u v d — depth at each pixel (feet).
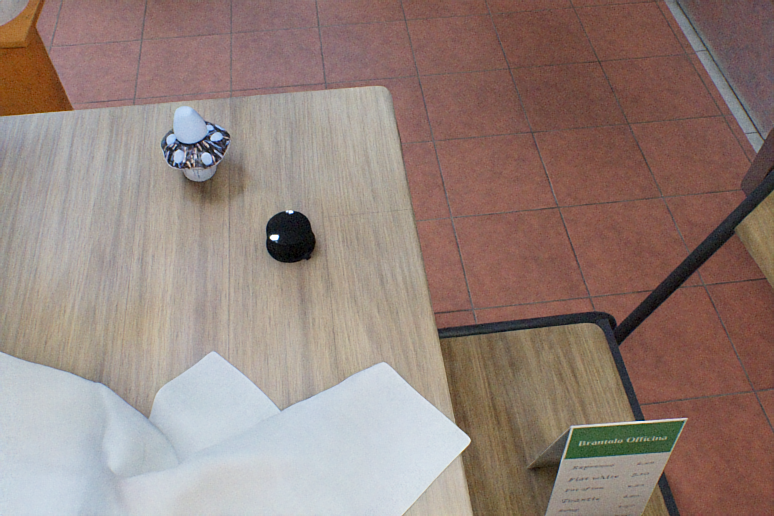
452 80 6.286
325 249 2.078
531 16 6.841
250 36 6.656
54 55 6.489
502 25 6.757
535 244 5.205
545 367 2.918
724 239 2.534
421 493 1.653
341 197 2.198
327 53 6.508
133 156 2.301
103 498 1.514
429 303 1.970
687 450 4.281
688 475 4.190
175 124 2.075
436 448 1.717
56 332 1.912
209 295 1.983
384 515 1.615
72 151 2.315
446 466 1.690
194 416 1.715
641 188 5.530
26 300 1.973
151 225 2.131
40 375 1.748
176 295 1.983
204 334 1.909
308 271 2.032
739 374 4.581
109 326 1.924
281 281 2.011
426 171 5.636
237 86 6.237
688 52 6.518
